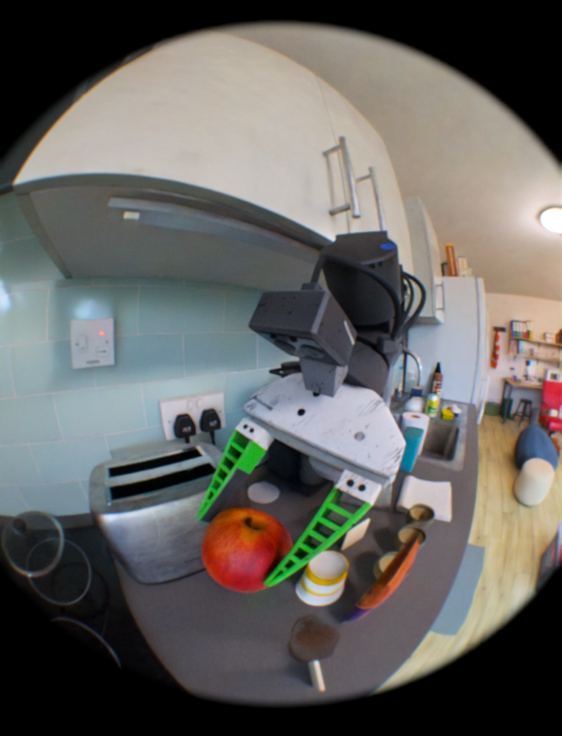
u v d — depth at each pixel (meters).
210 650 0.074
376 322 0.147
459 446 0.592
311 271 0.385
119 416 0.353
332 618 0.144
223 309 0.490
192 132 0.102
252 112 0.129
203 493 0.243
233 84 0.094
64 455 0.261
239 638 0.108
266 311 0.105
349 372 0.139
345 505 0.425
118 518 0.163
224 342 0.503
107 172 0.074
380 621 0.116
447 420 0.854
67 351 0.270
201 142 0.112
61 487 0.243
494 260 1.437
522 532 0.410
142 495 0.210
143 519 0.182
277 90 0.135
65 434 0.268
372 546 0.289
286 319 0.095
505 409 2.200
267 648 0.092
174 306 0.412
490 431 2.111
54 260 0.165
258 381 0.584
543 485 0.509
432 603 0.110
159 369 0.406
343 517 0.349
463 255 1.656
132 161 0.083
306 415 0.143
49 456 0.234
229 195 0.145
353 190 0.199
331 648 0.084
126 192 0.106
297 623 0.141
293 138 0.176
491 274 1.838
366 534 0.324
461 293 1.054
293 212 0.194
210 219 0.168
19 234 0.129
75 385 0.286
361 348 0.148
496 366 2.640
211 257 0.301
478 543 0.616
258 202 0.164
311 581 0.186
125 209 0.117
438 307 0.935
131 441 0.370
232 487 0.144
